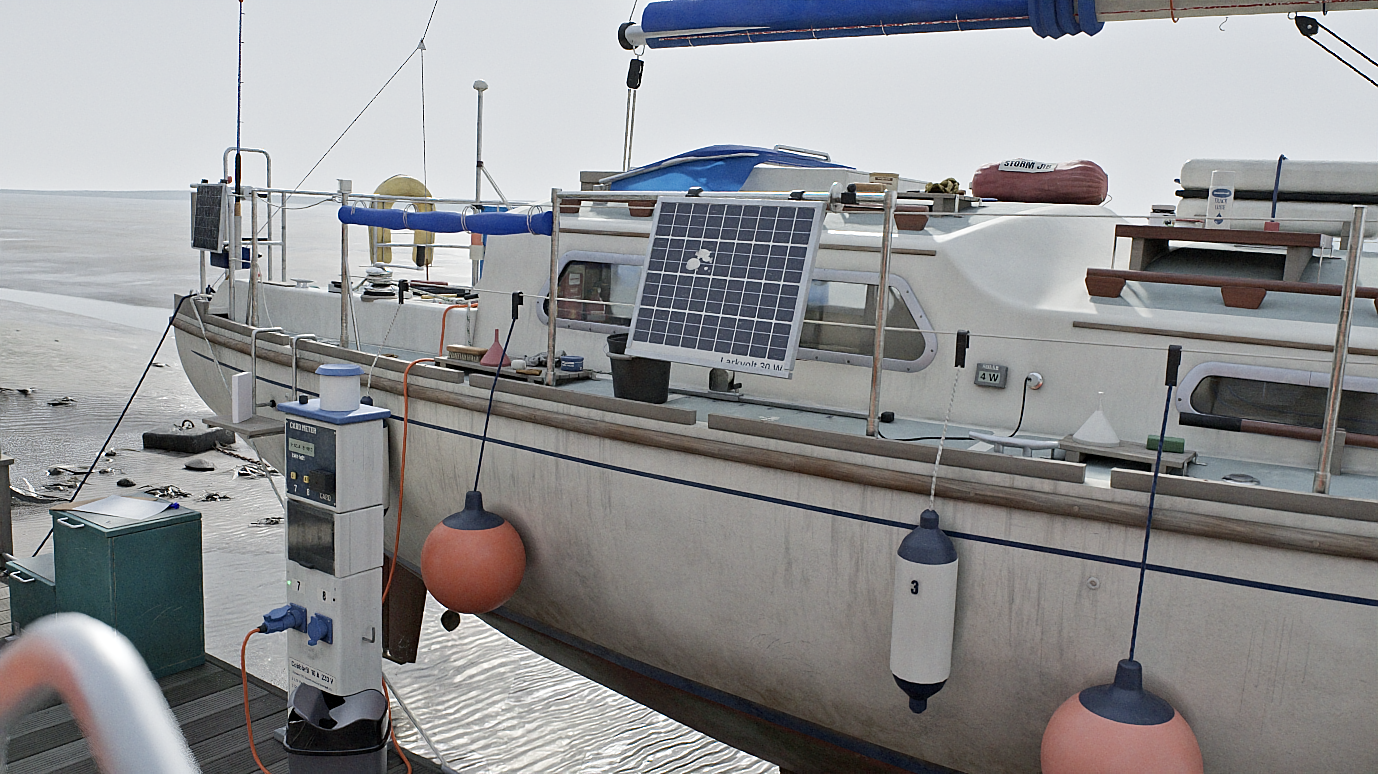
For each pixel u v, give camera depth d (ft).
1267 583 7.409
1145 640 7.950
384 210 12.923
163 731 1.135
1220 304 9.234
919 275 10.354
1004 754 9.121
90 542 12.380
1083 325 9.462
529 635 13.363
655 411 10.211
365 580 11.045
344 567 10.803
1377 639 7.133
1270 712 7.627
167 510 12.995
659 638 11.090
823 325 10.937
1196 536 7.617
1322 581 7.230
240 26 16.060
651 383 10.764
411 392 12.361
